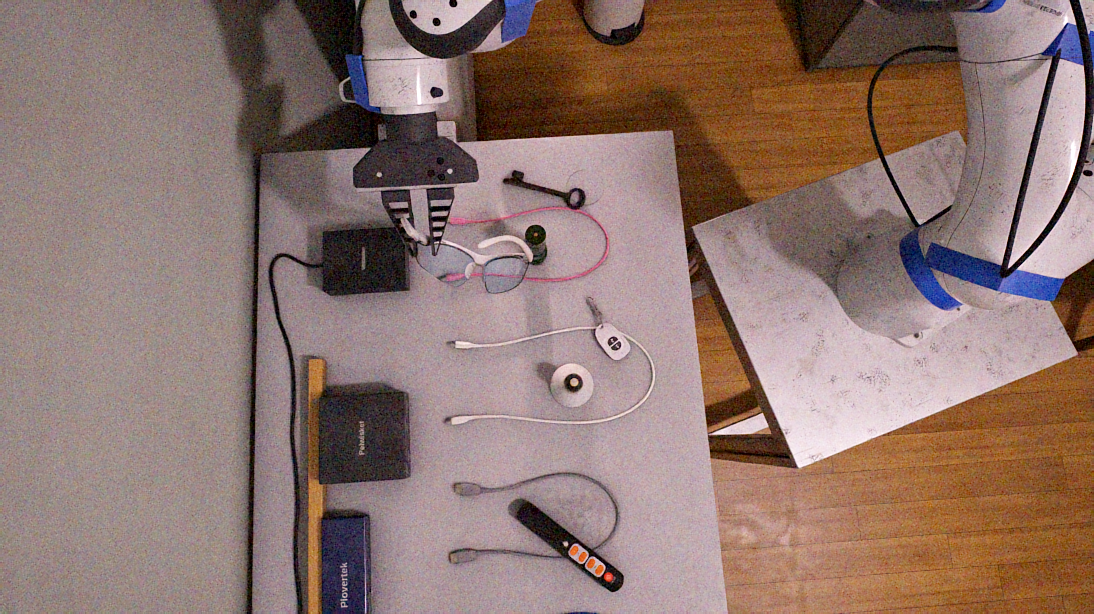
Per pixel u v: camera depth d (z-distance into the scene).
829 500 1.670
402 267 0.959
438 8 0.555
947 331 0.994
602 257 1.004
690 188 1.834
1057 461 1.695
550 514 0.928
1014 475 1.687
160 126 0.766
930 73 1.914
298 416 0.951
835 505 1.667
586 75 1.900
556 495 0.933
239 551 0.900
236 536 0.894
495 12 0.563
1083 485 1.684
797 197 1.034
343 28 1.650
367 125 1.816
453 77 1.209
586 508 0.930
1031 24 0.550
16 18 0.550
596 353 0.974
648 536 0.923
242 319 0.957
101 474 0.623
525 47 1.916
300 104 1.279
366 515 0.911
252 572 0.909
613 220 1.016
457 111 1.250
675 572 0.914
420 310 0.984
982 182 0.638
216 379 0.866
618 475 0.940
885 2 0.532
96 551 0.609
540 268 0.999
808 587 1.627
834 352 0.985
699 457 0.946
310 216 1.012
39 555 0.539
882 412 0.968
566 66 1.905
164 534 0.722
